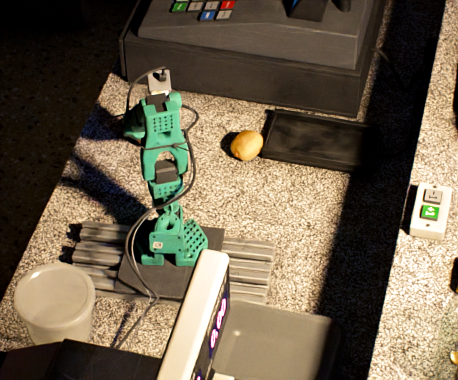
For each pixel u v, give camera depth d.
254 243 1.898
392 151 2.075
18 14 3.780
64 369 1.643
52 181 3.321
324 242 1.937
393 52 2.253
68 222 1.976
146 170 1.811
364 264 1.905
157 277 1.847
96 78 3.608
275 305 1.852
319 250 1.926
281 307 1.850
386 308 1.624
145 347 1.802
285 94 2.123
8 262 3.125
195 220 1.905
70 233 1.959
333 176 2.036
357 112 2.116
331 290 1.870
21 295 1.873
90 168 2.059
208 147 2.088
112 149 2.089
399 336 1.592
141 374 1.636
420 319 1.610
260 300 1.821
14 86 3.592
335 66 2.062
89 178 2.043
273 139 2.079
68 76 3.617
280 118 2.115
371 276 1.888
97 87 3.581
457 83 1.930
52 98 3.552
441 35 2.012
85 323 1.779
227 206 1.994
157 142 1.771
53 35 3.751
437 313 1.616
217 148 2.086
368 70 2.193
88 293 1.774
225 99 2.171
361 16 2.041
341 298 1.859
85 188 2.028
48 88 3.582
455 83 1.930
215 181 2.033
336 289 1.872
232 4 2.086
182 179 1.844
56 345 1.694
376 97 2.169
